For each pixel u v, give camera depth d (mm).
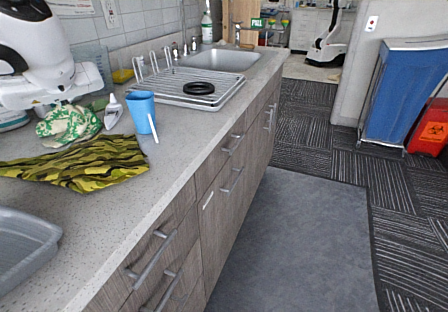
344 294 1190
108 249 371
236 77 1022
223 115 757
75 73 528
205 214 806
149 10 1204
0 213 390
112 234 394
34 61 424
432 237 1481
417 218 1592
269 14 4153
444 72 1775
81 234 393
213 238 948
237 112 791
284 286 1225
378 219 1582
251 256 1365
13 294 328
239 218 1323
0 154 577
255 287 1222
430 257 1377
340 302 1160
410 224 1550
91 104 762
